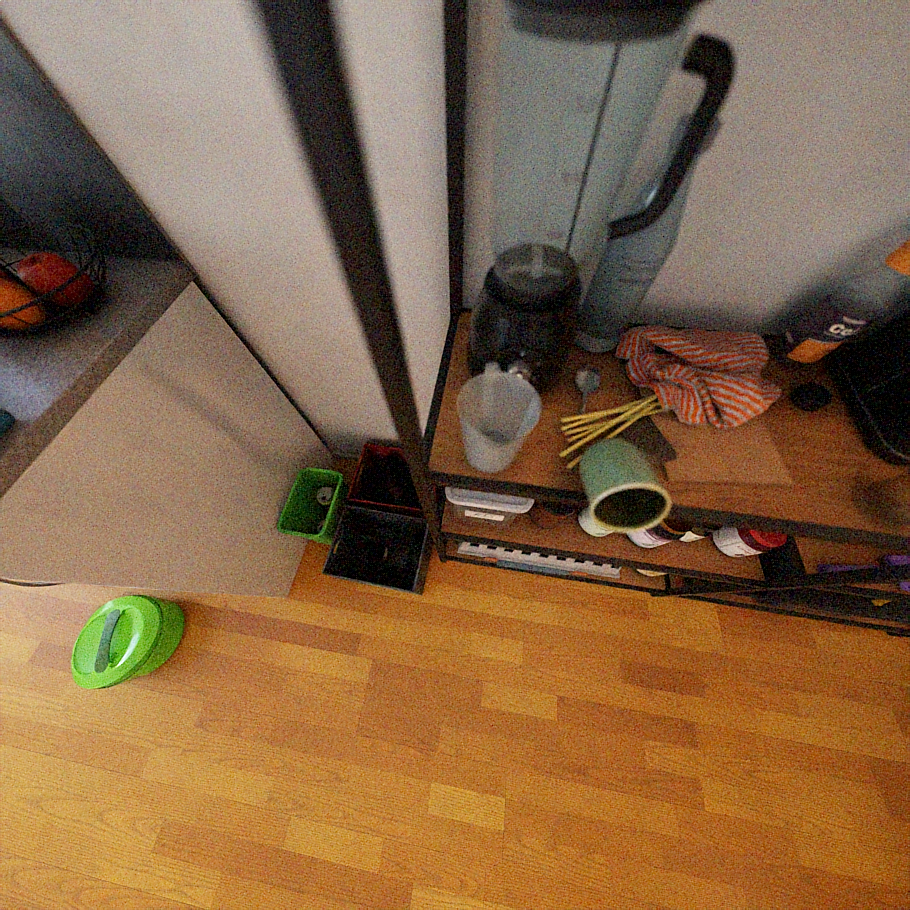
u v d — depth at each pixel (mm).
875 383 448
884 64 304
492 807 879
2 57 392
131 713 993
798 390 474
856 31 291
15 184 532
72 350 506
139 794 904
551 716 971
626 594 1130
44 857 849
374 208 151
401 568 1125
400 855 839
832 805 869
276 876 825
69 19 361
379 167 439
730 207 418
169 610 1057
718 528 669
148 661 968
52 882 827
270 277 629
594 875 817
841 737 936
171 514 658
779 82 323
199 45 363
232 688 1019
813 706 972
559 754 929
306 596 1145
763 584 705
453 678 1021
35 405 453
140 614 987
